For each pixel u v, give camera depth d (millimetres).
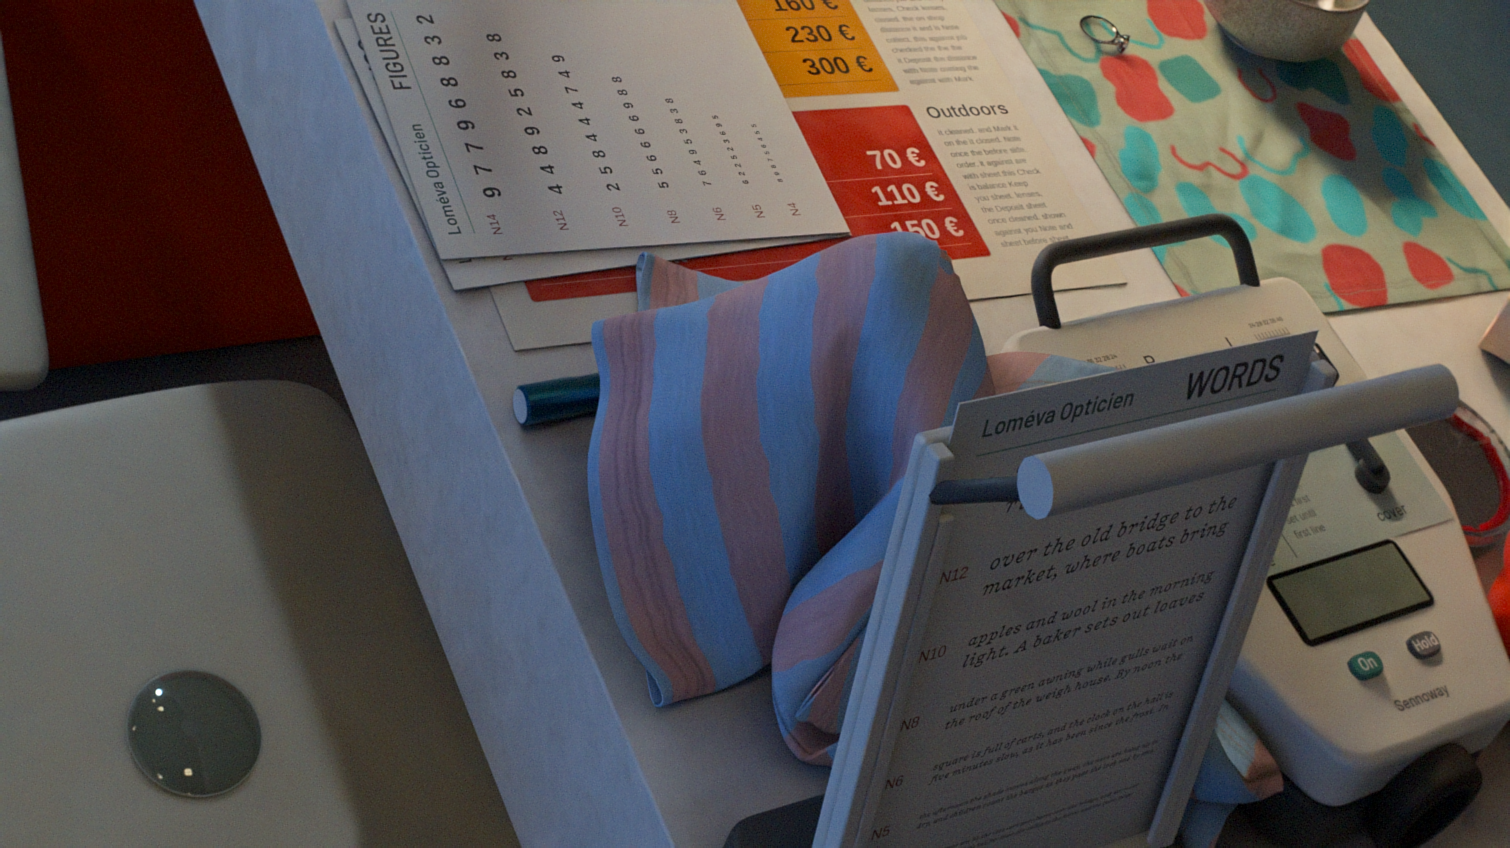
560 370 905
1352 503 915
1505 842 912
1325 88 1192
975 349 807
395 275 943
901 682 692
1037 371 900
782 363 797
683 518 810
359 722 1149
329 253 1004
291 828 1101
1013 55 1124
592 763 835
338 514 1223
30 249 1289
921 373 787
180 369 1851
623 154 987
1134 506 719
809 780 824
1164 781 812
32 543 1149
